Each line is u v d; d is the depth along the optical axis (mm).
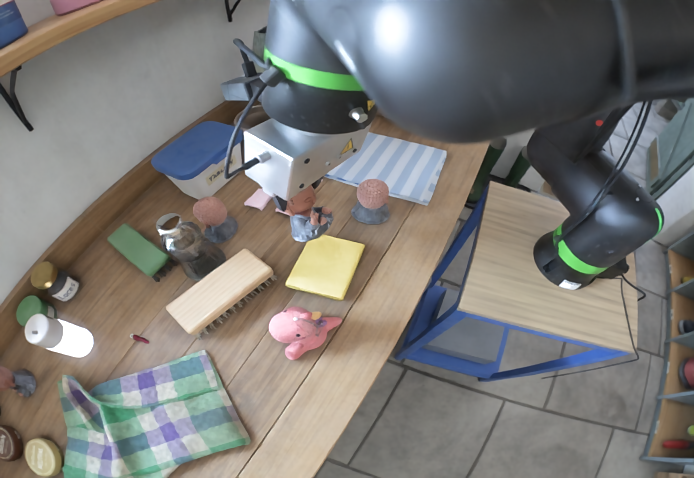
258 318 485
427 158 703
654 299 1415
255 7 630
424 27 66
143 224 588
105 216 562
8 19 162
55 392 369
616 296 551
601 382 1163
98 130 476
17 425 313
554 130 464
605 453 947
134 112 530
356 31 84
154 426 358
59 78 351
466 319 1133
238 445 349
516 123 93
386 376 1226
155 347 443
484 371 1101
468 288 565
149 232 576
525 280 575
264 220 600
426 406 1148
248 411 396
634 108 2836
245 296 487
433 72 74
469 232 899
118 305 481
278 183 294
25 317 400
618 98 80
